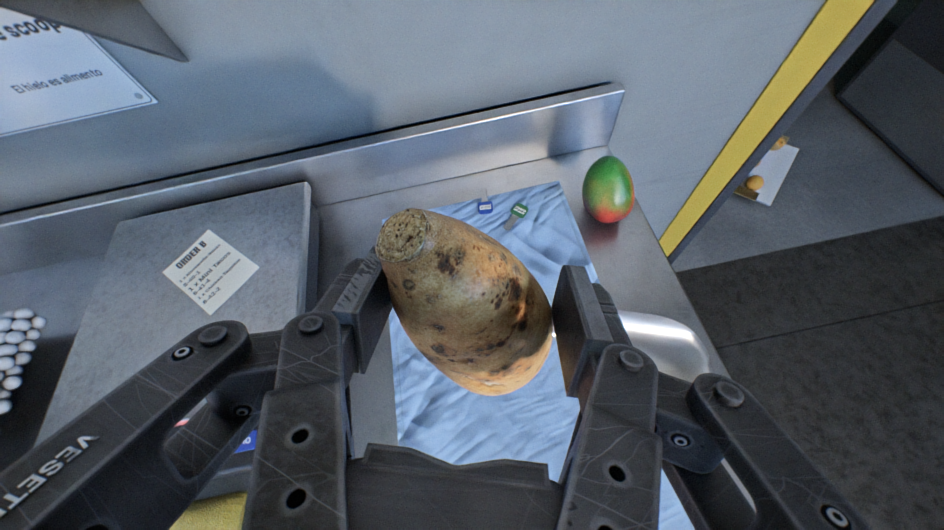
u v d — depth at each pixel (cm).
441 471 5.7
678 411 7.4
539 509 5.3
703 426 7.1
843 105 171.2
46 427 37.3
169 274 45.0
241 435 8.0
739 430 6.6
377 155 50.3
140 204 50.1
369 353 10.0
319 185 53.2
